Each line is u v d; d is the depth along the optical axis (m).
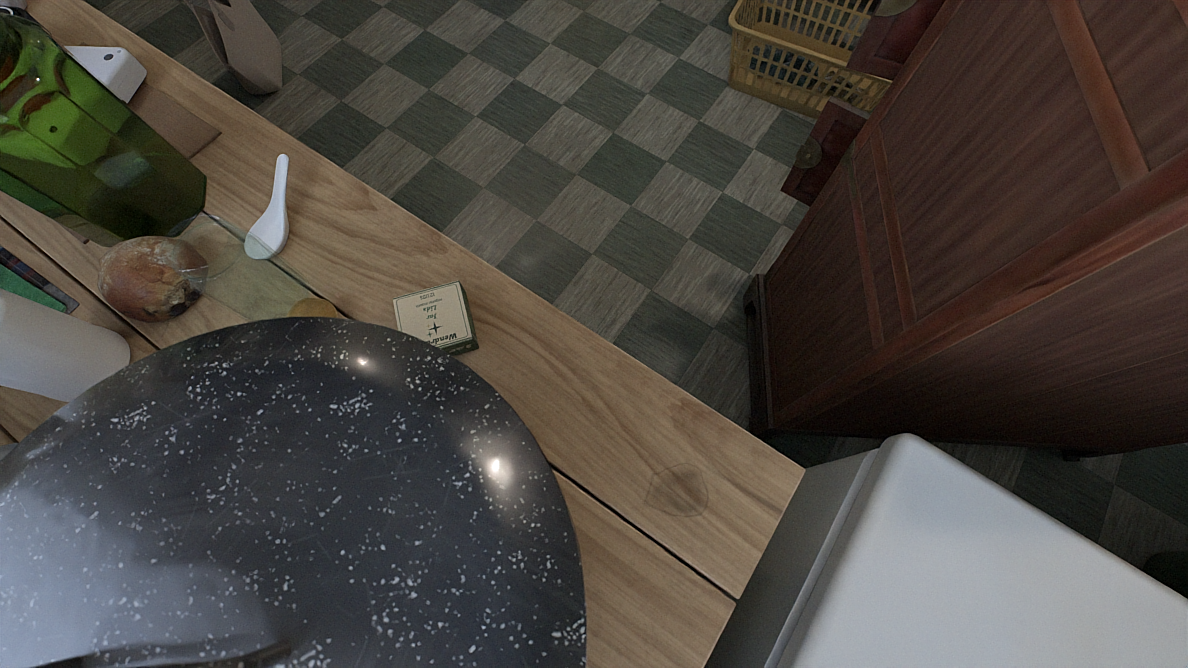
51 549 0.243
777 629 0.537
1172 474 1.380
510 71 1.911
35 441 0.281
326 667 0.222
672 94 1.877
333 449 0.264
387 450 0.267
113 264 0.528
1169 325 0.564
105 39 0.736
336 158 1.748
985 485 0.516
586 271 1.594
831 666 0.455
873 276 0.801
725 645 0.649
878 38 0.789
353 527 0.247
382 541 0.246
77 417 0.282
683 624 0.466
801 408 1.064
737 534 0.495
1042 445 1.245
